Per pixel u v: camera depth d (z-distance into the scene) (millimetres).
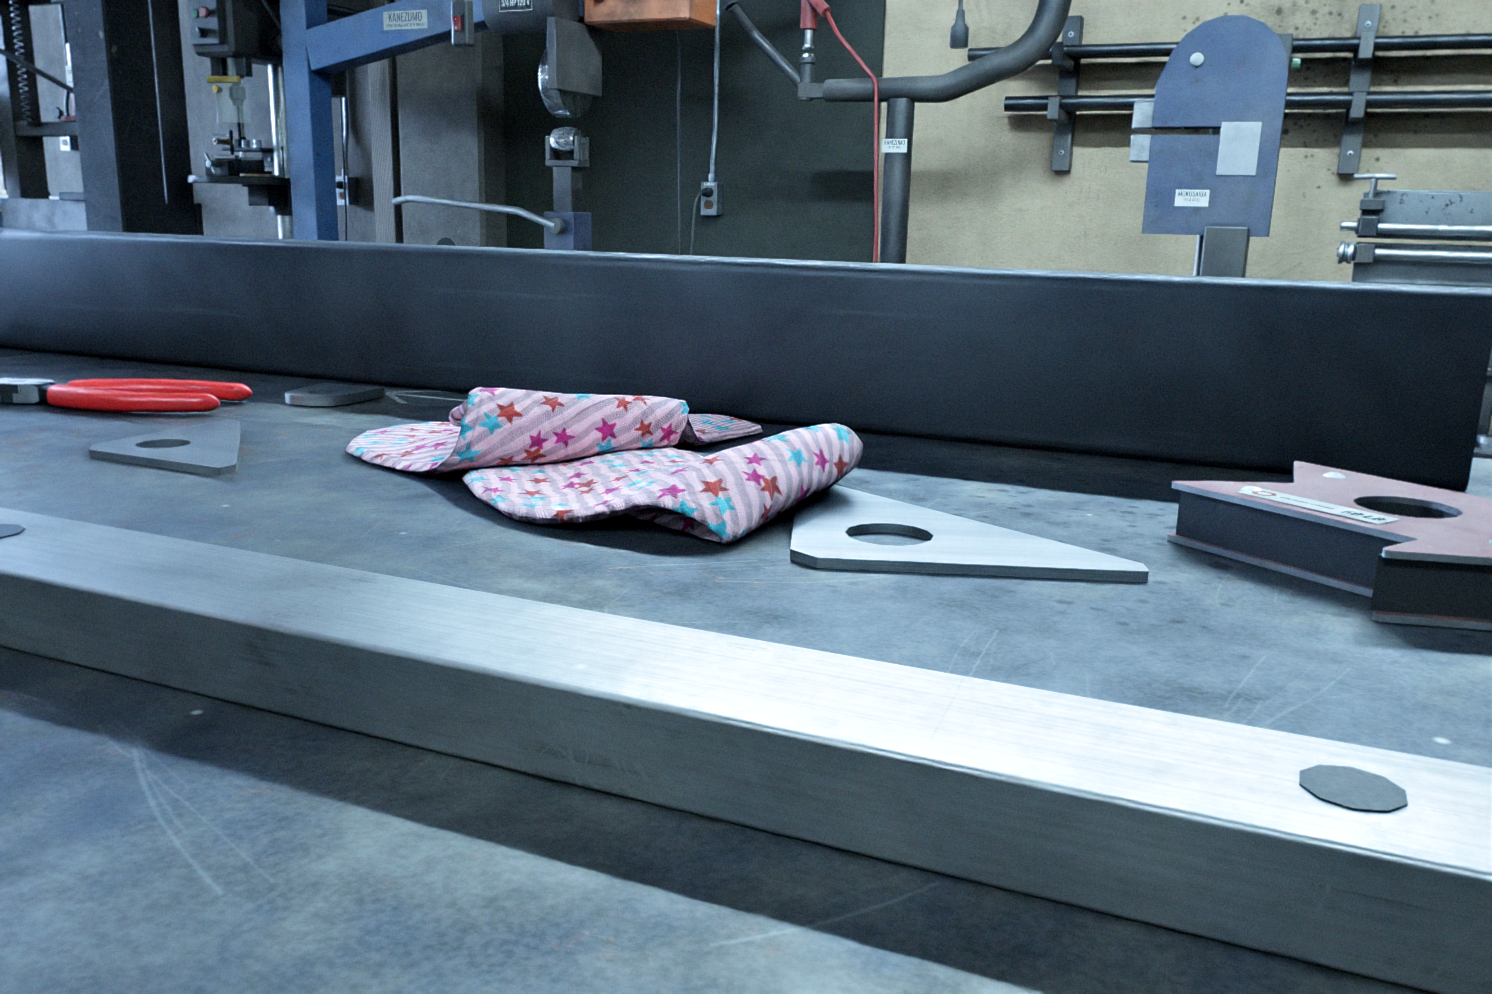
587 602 317
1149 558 370
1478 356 456
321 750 229
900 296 542
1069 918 180
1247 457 497
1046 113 3567
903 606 320
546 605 255
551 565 349
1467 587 312
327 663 235
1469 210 2522
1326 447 484
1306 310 477
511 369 635
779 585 335
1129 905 179
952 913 180
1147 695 264
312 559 350
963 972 166
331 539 370
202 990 159
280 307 691
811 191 3907
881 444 540
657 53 4026
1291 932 170
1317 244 3348
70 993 158
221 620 245
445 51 4194
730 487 379
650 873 189
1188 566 362
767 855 195
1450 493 377
